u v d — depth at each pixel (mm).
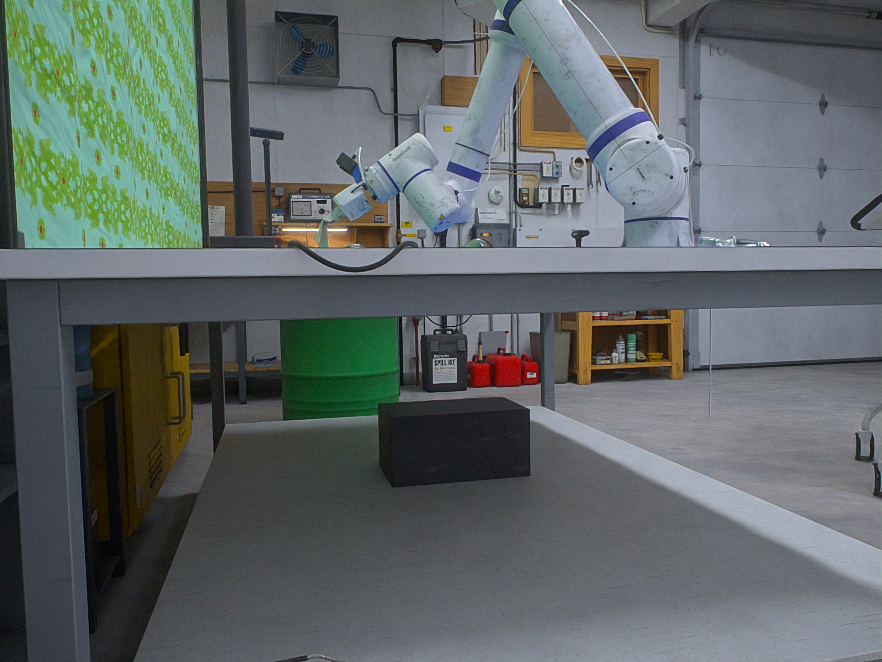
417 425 1644
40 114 804
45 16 822
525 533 1316
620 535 1297
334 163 4965
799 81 5802
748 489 2374
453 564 1173
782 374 5411
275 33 4625
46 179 816
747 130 5708
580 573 1127
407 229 5121
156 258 638
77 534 664
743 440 3127
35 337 628
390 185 1822
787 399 4225
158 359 2224
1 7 609
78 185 909
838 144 5932
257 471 1812
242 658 882
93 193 1025
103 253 628
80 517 676
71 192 883
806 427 3387
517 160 5297
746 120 5700
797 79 5796
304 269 670
